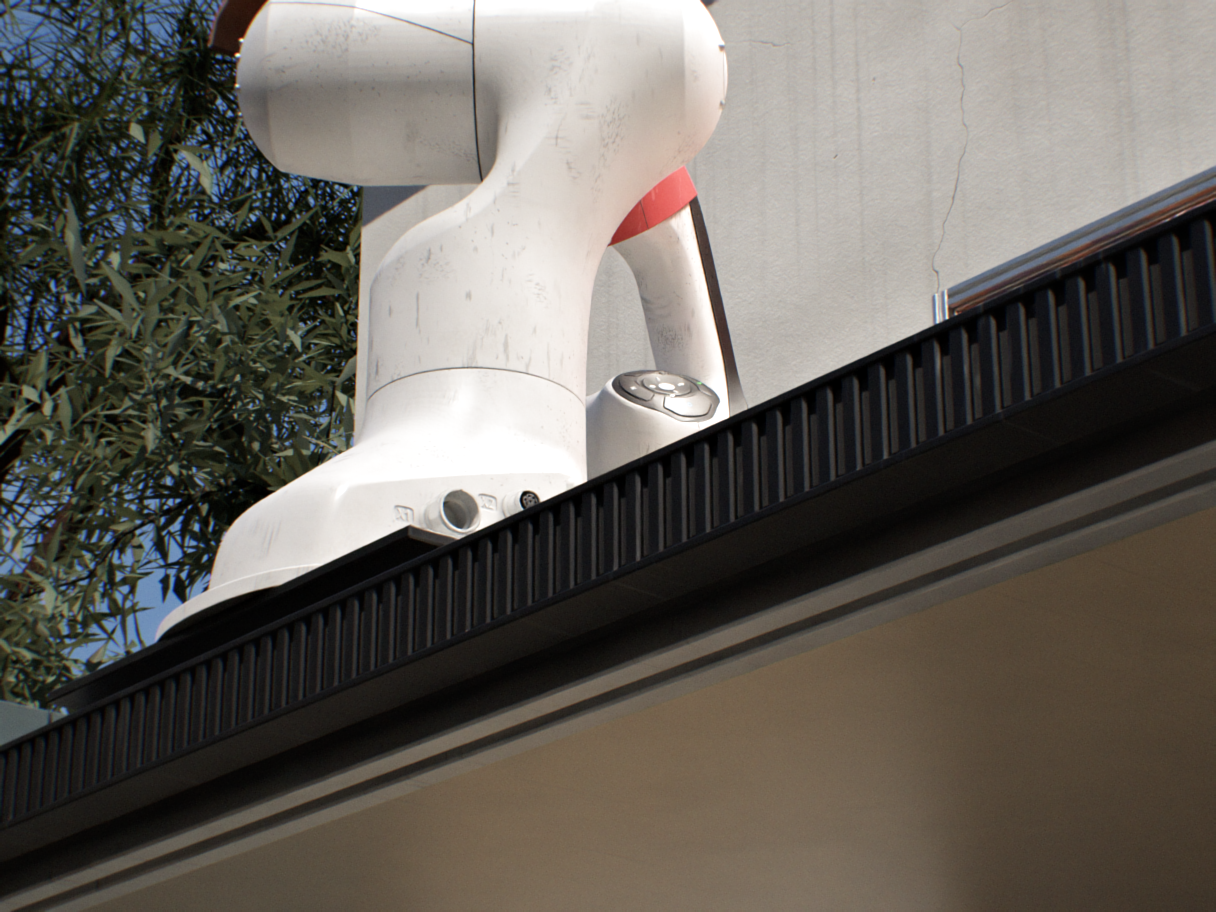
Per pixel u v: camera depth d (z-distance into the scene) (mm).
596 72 1446
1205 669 1226
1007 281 2738
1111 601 1147
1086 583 1127
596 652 1102
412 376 1387
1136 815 1437
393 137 1465
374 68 1453
